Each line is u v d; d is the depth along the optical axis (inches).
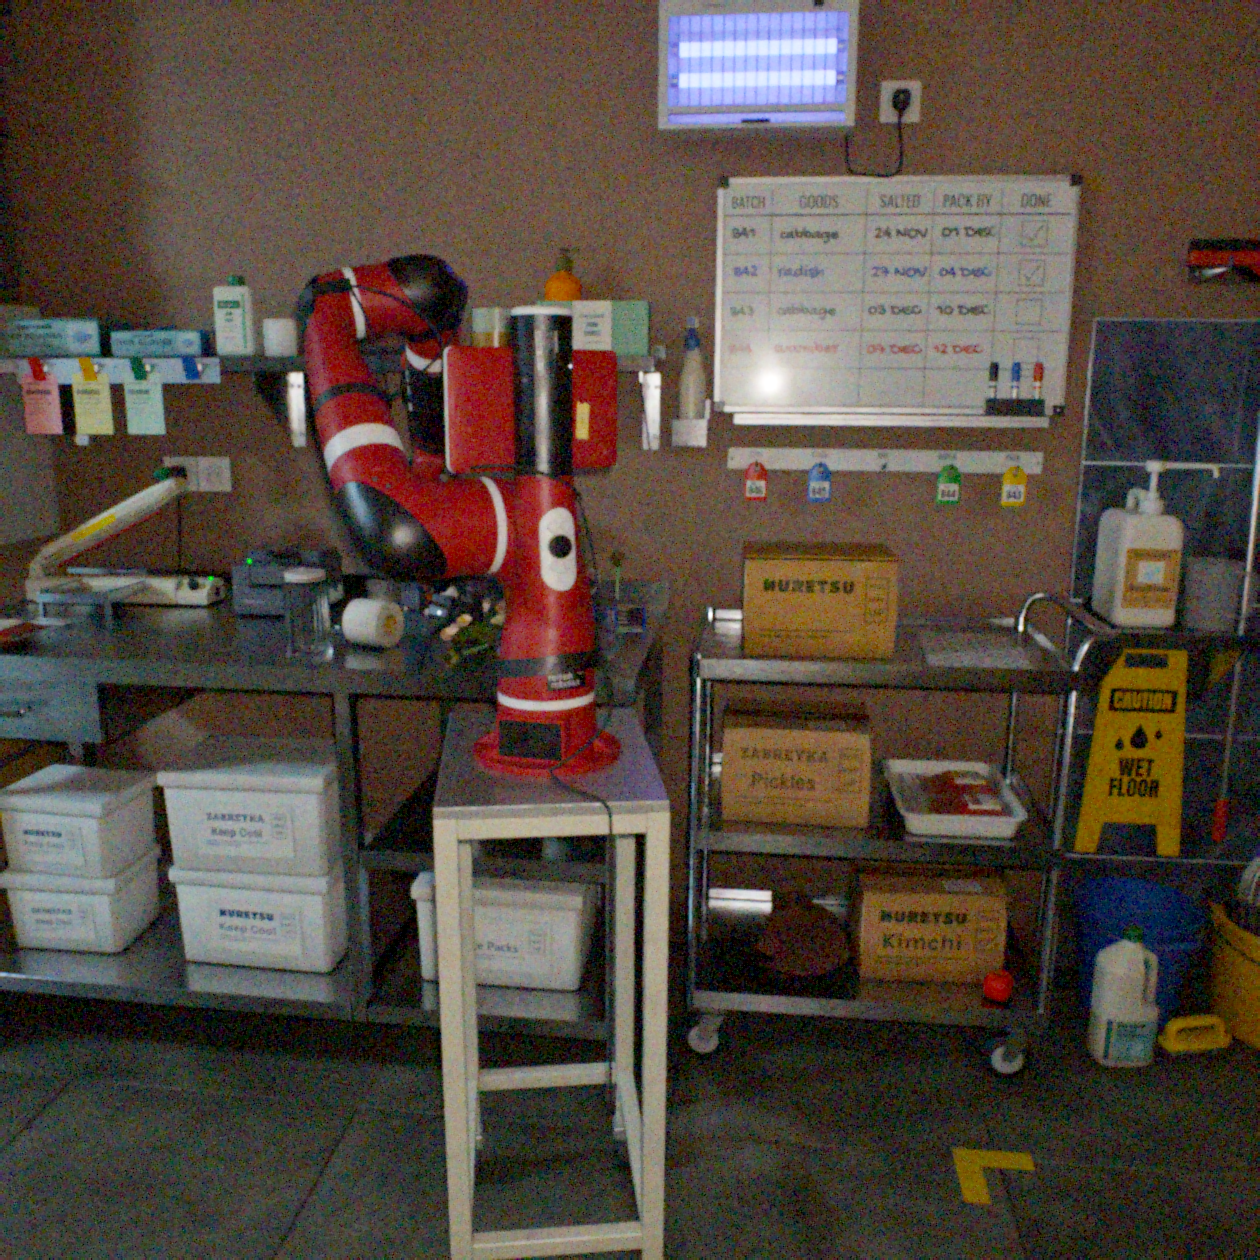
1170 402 92.00
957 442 95.19
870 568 83.20
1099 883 99.67
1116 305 91.24
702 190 93.28
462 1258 58.86
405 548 55.78
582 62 92.21
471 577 80.62
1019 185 89.56
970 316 92.21
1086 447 93.61
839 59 89.56
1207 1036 89.58
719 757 101.74
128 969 86.97
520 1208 72.53
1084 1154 77.71
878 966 89.68
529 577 57.90
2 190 98.84
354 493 56.56
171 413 103.19
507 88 93.38
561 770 57.71
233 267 99.51
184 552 106.02
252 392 101.80
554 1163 76.88
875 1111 82.62
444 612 79.58
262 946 86.82
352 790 78.57
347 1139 79.12
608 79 92.26
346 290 61.74
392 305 63.13
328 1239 69.58
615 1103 76.00
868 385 94.42
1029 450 94.60
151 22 95.69
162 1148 77.80
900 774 95.60
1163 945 89.51
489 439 56.93
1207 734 97.54
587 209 94.74
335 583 98.11
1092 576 95.84
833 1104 83.45
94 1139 78.57
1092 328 91.48
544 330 55.21
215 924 86.96
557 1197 73.57
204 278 100.05
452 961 55.01
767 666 80.42
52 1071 86.42
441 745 104.03
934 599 98.32
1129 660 97.00
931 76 89.21
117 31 96.21
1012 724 96.99
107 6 95.84
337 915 87.46
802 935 95.94
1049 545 96.10
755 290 93.87
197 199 98.57
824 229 92.14
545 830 54.08
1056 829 80.68
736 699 94.06
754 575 84.11
